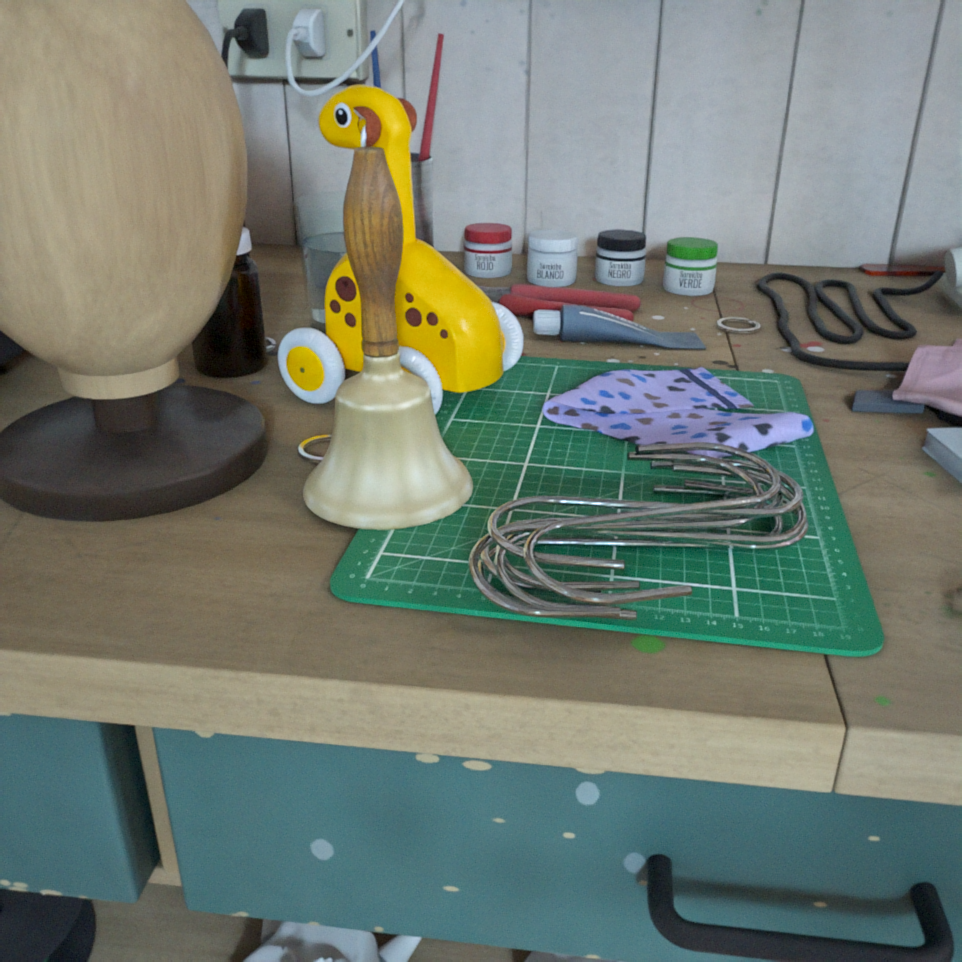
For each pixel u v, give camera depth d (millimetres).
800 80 823
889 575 410
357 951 879
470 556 378
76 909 918
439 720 344
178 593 392
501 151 879
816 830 360
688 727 331
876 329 702
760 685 343
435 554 415
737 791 357
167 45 387
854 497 474
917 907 359
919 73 809
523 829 379
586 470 490
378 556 413
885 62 808
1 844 422
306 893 412
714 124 846
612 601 342
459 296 539
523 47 838
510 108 862
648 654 359
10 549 421
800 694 339
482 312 544
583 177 880
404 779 375
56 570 406
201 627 371
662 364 643
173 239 406
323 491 446
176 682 351
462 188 898
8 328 426
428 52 849
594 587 374
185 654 356
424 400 439
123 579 401
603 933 400
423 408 439
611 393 560
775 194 868
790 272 863
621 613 362
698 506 403
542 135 868
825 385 611
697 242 792
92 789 399
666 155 862
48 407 521
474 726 343
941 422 559
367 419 430
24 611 379
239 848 404
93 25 368
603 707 333
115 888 426
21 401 573
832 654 360
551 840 380
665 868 370
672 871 379
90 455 460
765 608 381
